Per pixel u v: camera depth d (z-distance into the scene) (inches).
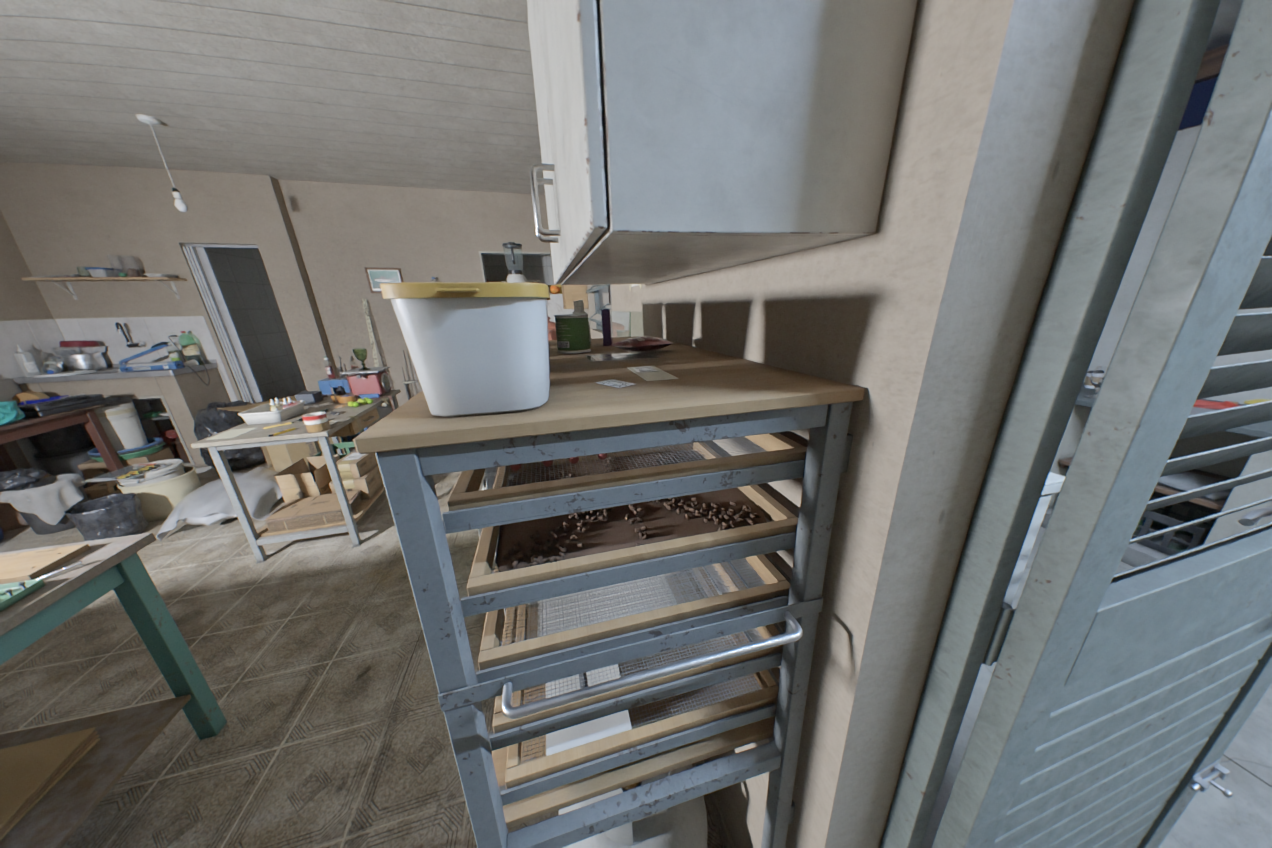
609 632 18.87
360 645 66.28
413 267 163.73
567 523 21.52
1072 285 13.31
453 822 43.47
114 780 41.53
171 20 66.32
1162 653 21.87
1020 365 14.89
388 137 110.90
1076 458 14.94
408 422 13.16
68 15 64.17
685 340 36.22
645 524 21.59
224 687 60.12
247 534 86.79
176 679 49.61
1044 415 14.36
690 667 16.78
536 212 24.40
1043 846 26.75
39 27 66.42
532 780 20.62
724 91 12.24
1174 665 23.09
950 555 17.70
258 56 75.95
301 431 83.91
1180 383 13.28
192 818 44.84
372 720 54.32
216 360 153.08
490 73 81.84
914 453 15.08
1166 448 14.37
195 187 136.99
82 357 136.60
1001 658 18.29
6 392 123.92
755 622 19.10
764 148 13.07
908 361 14.41
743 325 25.60
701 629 18.28
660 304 42.54
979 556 17.06
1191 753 30.88
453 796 45.69
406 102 92.65
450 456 12.94
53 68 77.95
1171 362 12.73
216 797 46.68
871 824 23.98
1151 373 12.98
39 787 40.10
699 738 22.84
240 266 176.69
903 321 14.45
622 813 21.42
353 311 163.25
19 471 102.07
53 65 77.00
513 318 12.57
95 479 103.03
